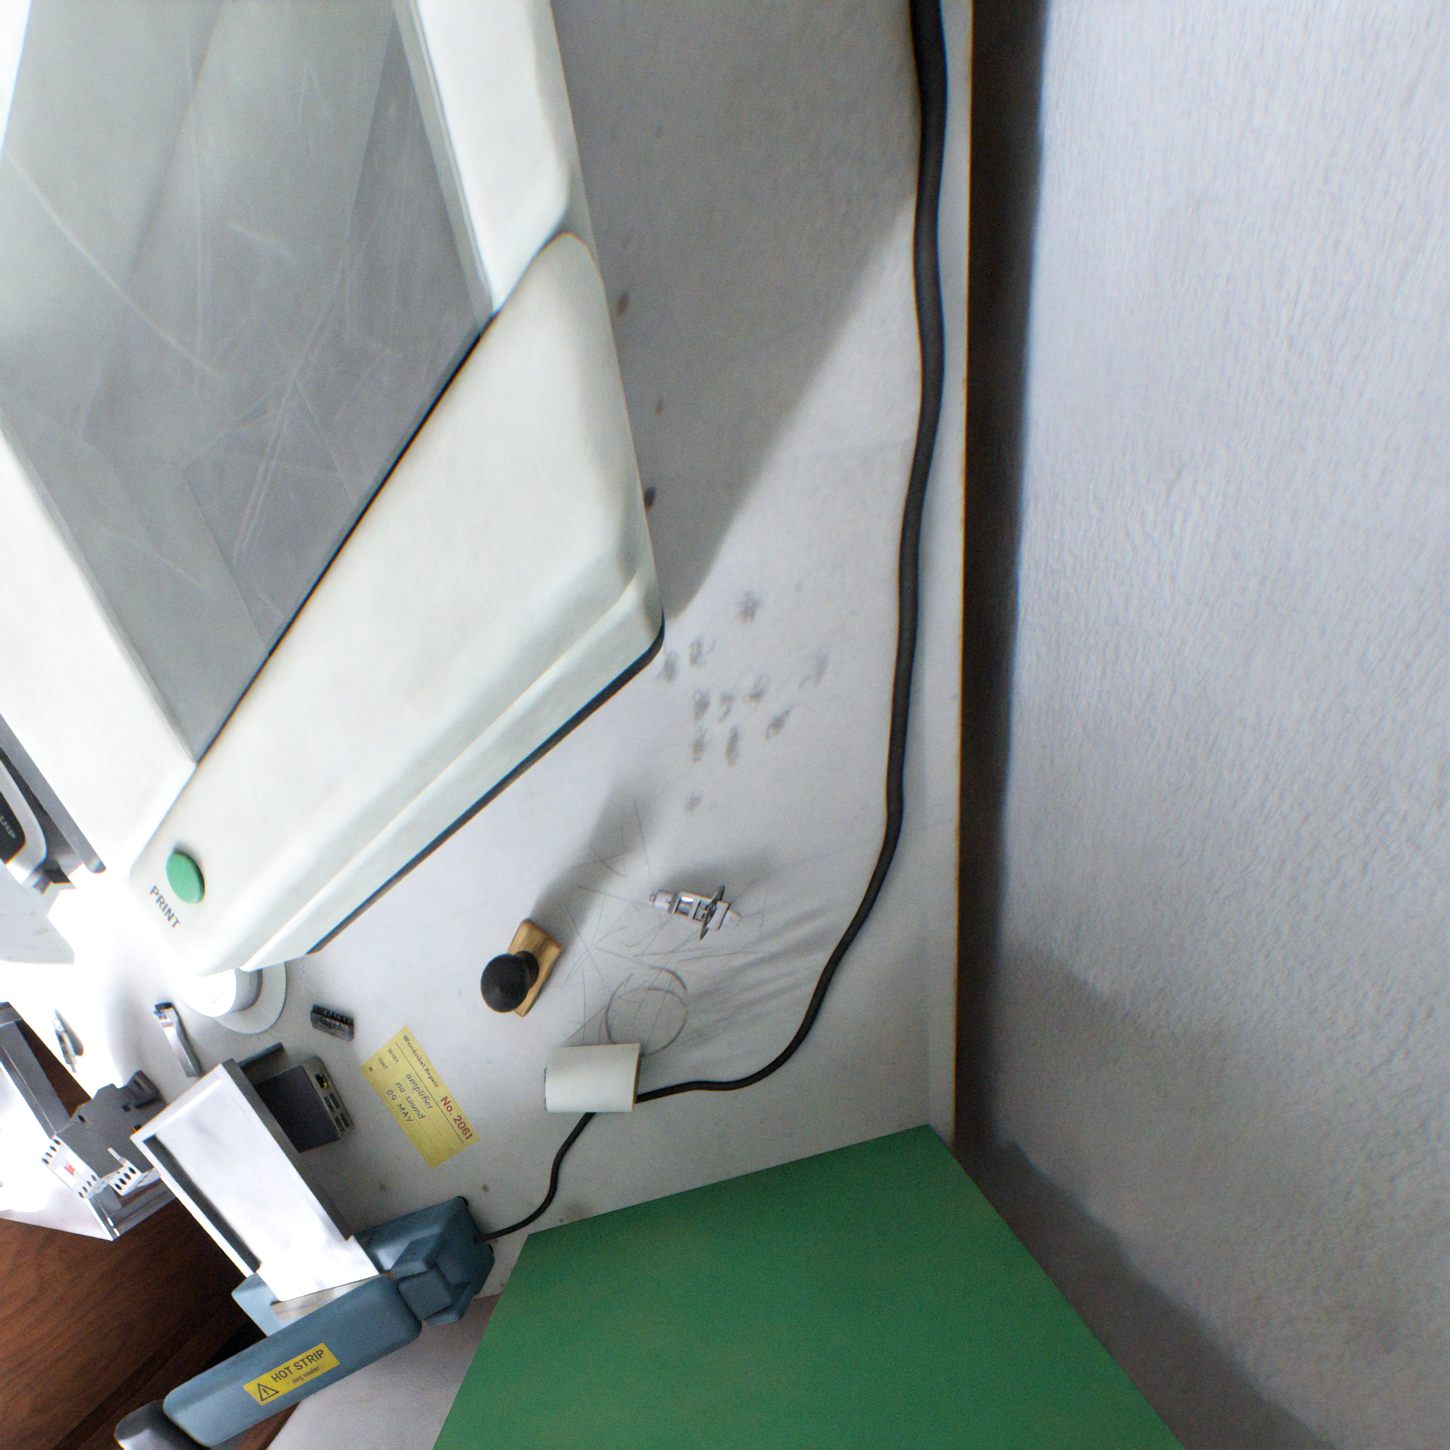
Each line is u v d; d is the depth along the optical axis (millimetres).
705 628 225
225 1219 504
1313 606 112
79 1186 472
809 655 220
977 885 276
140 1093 513
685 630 227
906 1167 292
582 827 280
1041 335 169
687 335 185
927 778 230
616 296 185
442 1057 392
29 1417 1175
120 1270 1385
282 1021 419
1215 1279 171
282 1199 457
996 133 171
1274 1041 137
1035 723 207
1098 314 148
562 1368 304
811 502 198
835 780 240
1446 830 98
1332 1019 123
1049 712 198
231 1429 456
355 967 371
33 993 358
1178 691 146
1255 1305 158
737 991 304
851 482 192
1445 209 85
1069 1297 262
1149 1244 198
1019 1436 167
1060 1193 253
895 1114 317
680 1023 324
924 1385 194
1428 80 84
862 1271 251
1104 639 167
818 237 168
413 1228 449
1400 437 95
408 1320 423
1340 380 101
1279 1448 159
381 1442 606
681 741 248
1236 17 106
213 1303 1641
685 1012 319
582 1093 333
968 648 243
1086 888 196
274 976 392
